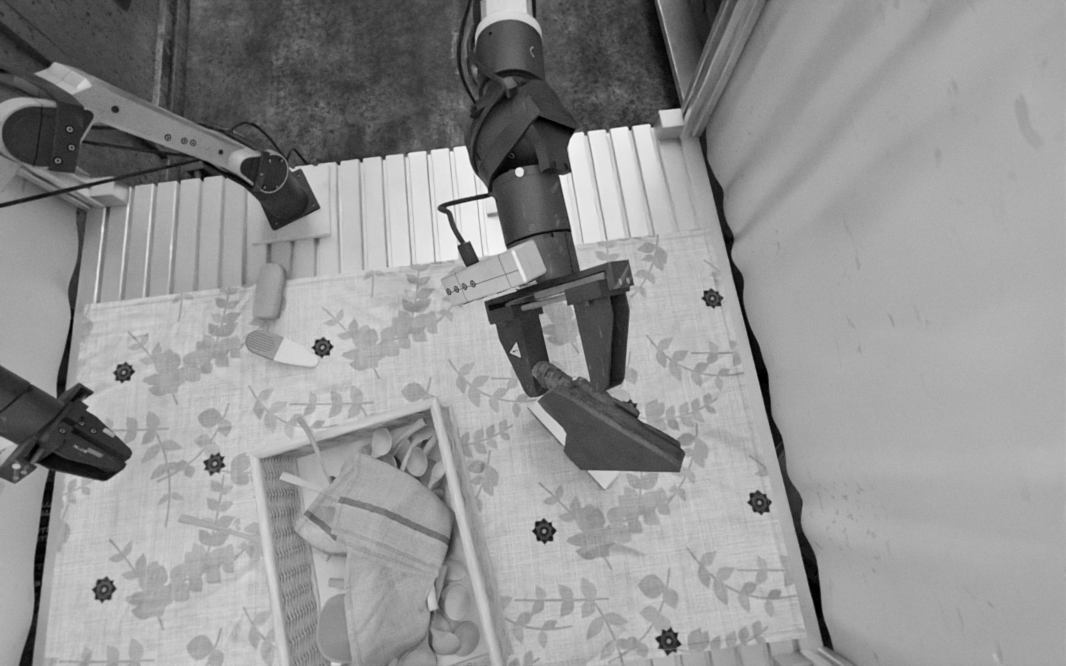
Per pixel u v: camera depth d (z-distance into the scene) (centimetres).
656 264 82.2
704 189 85.8
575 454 41.7
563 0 190.4
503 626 67.5
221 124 178.5
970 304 40.6
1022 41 34.0
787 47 60.2
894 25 44.6
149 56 168.9
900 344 48.6
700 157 87.4
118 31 156.2
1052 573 36.4
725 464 73.8
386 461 70.4
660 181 86.4
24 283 75.7
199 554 71.9
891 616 55.3
